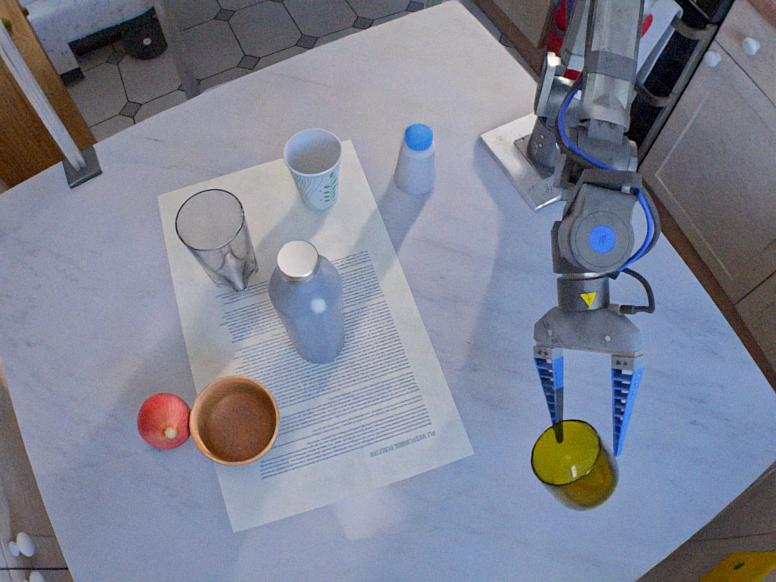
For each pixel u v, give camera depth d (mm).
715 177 1416
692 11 1199
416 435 732
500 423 741
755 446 725
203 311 796
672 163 1556
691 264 1716
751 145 1251
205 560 658
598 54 536
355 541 676
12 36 1113
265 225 854
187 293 806
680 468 715
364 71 987
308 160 842
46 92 1296
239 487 698
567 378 767
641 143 1602
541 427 739
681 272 838
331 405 746
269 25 2152
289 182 886
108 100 1990
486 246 848
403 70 990
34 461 696
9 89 1235
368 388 757
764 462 715
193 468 706
